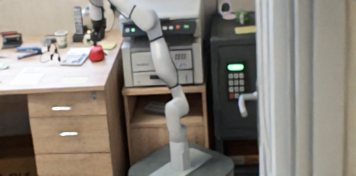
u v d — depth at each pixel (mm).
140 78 3919
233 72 3831
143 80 3921
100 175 3842
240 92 3865
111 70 3808
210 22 4201
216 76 3868
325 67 1459
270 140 1828
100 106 3693
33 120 3789
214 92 3904
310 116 1521
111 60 3889
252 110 3907
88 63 3891
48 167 3878
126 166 4219
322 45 1443
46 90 3683
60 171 3875
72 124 3758
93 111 3710
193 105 4146
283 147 1693
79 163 3837
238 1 4128
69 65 3888
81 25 4189
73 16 4331
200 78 3874
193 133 3986
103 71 3769
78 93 3687
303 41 1465
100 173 3837
